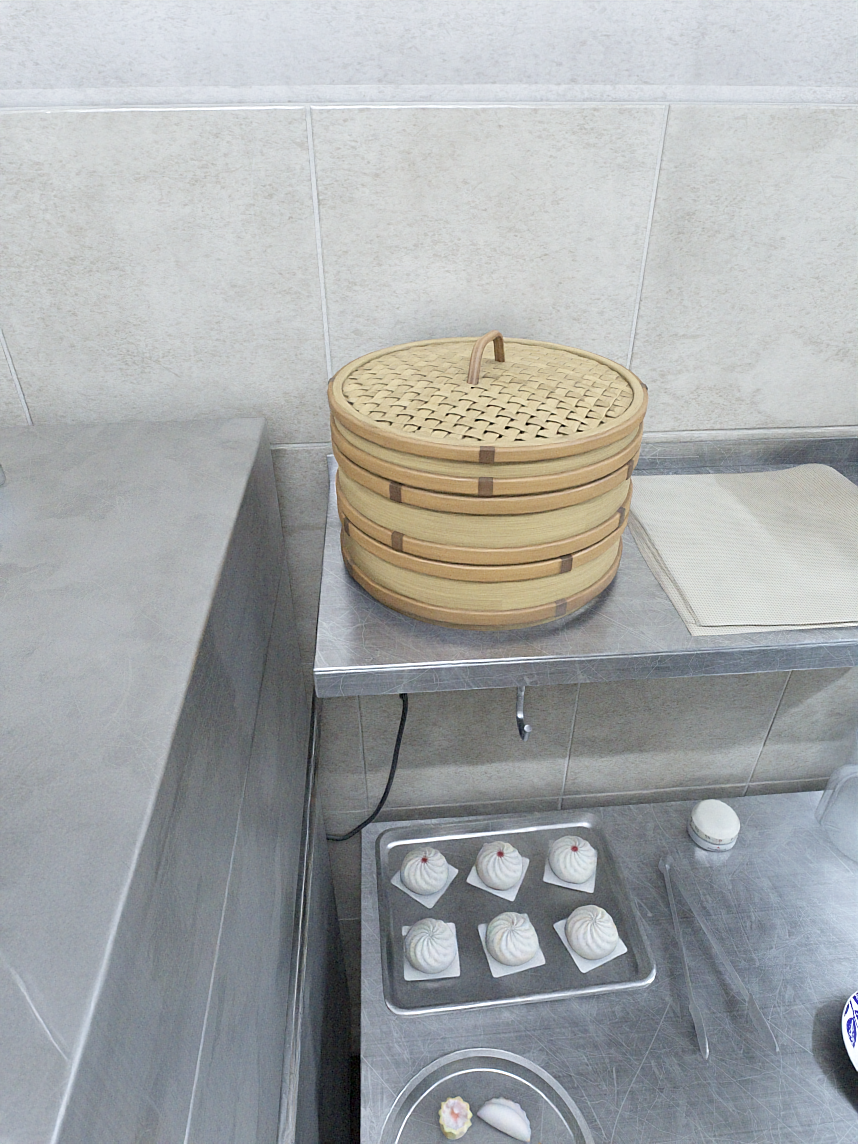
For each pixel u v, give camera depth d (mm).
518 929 892
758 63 583
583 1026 838
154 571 460
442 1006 838
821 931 930
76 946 259
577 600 552
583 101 590
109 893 277
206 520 514
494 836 1051
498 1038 827
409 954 883
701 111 595
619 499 542
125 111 564
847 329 712
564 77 579
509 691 962
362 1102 774
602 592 593
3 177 582
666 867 989
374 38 555
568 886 981
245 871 490
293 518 785
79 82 555
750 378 734
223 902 425
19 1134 212
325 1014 920
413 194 614
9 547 485
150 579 453
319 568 825
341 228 625
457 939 924
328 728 975
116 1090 256
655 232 647
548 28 559
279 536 723
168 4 532
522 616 537
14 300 636
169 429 650
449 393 521
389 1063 806
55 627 413
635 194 628
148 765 329
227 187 600
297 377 697
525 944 883
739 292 683
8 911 270
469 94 581
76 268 626
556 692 970
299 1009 599
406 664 521
